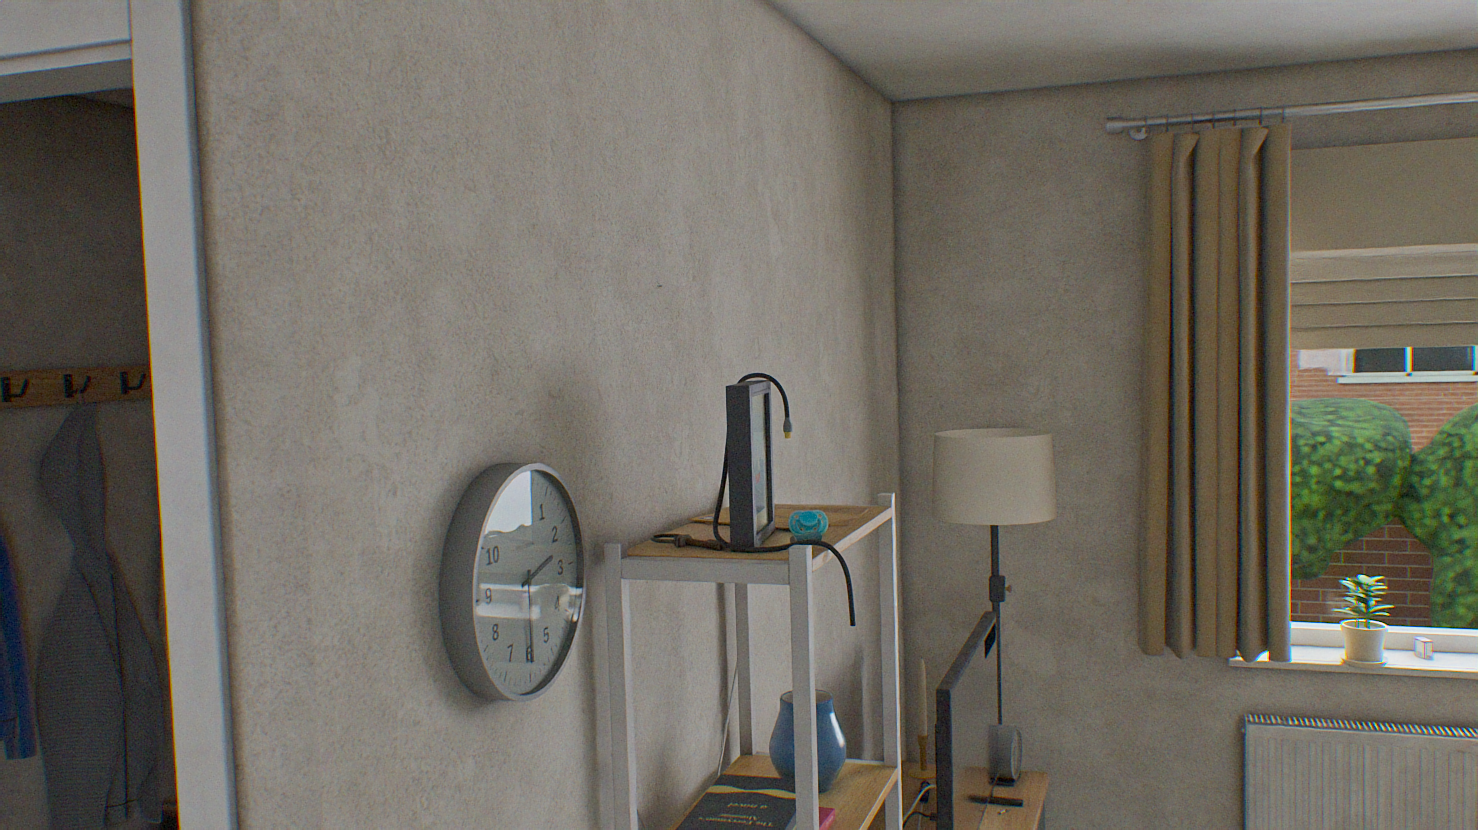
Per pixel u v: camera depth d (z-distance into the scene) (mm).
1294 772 3329
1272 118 3317
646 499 1901
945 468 3363
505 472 1432
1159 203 3224
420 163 1331
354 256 1221
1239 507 3341
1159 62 3208
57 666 3099
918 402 3680
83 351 3221
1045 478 3323
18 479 3036
